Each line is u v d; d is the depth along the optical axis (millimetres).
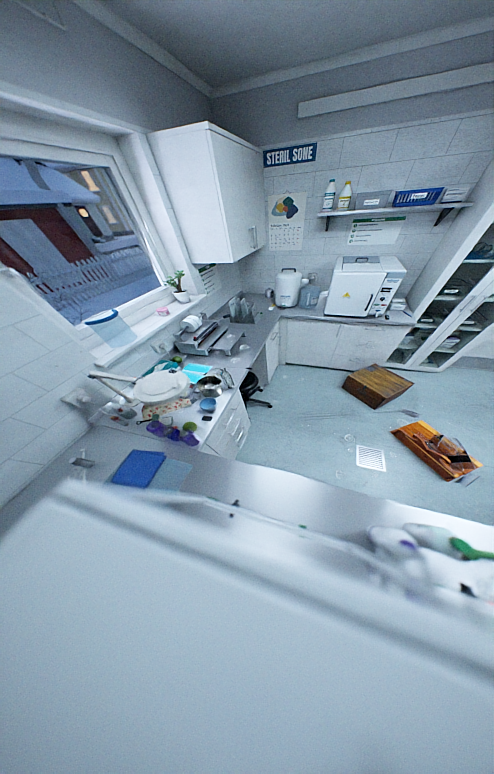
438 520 603
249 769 113
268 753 116
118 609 162
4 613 165
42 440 798
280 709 126
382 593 171
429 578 265
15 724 128
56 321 845
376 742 116
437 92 1003
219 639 148
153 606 162
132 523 209
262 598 162
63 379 817
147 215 1119
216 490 708
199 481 736
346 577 188
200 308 1601
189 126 843
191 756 117
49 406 794
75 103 666
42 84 591
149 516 212
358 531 596
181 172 978
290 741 118
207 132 845
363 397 1905
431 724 119
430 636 144
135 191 1027
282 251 1825
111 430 938
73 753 120
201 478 743
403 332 1661
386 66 985
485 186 1126
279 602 160
